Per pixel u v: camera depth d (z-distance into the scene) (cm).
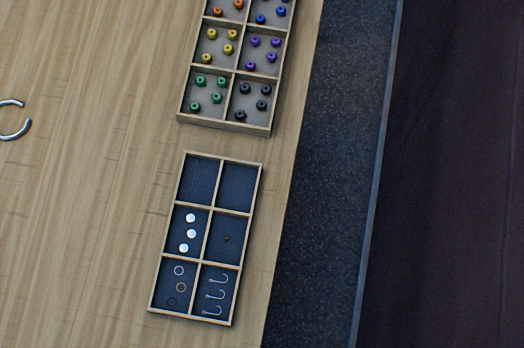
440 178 108.2
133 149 109.7
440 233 100.7
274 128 111.3
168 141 110.2
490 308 71.6
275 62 114.5
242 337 100.6
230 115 111.2
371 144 195.1
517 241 66.8
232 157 109.6
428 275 103.4
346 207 189.0
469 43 106.0
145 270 103.5
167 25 117.0
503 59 83.6
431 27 146.1
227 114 111.3
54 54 114.9
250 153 109.9
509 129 75.7
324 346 176.9
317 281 182.3
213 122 109.2
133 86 113.2
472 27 106.0
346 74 202.1
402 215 139.3
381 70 202.7
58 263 103.6
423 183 122.4
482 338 72.4
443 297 92.0
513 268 66.6
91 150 109.5
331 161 193.3
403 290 121.9
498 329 67.9
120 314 101.3
